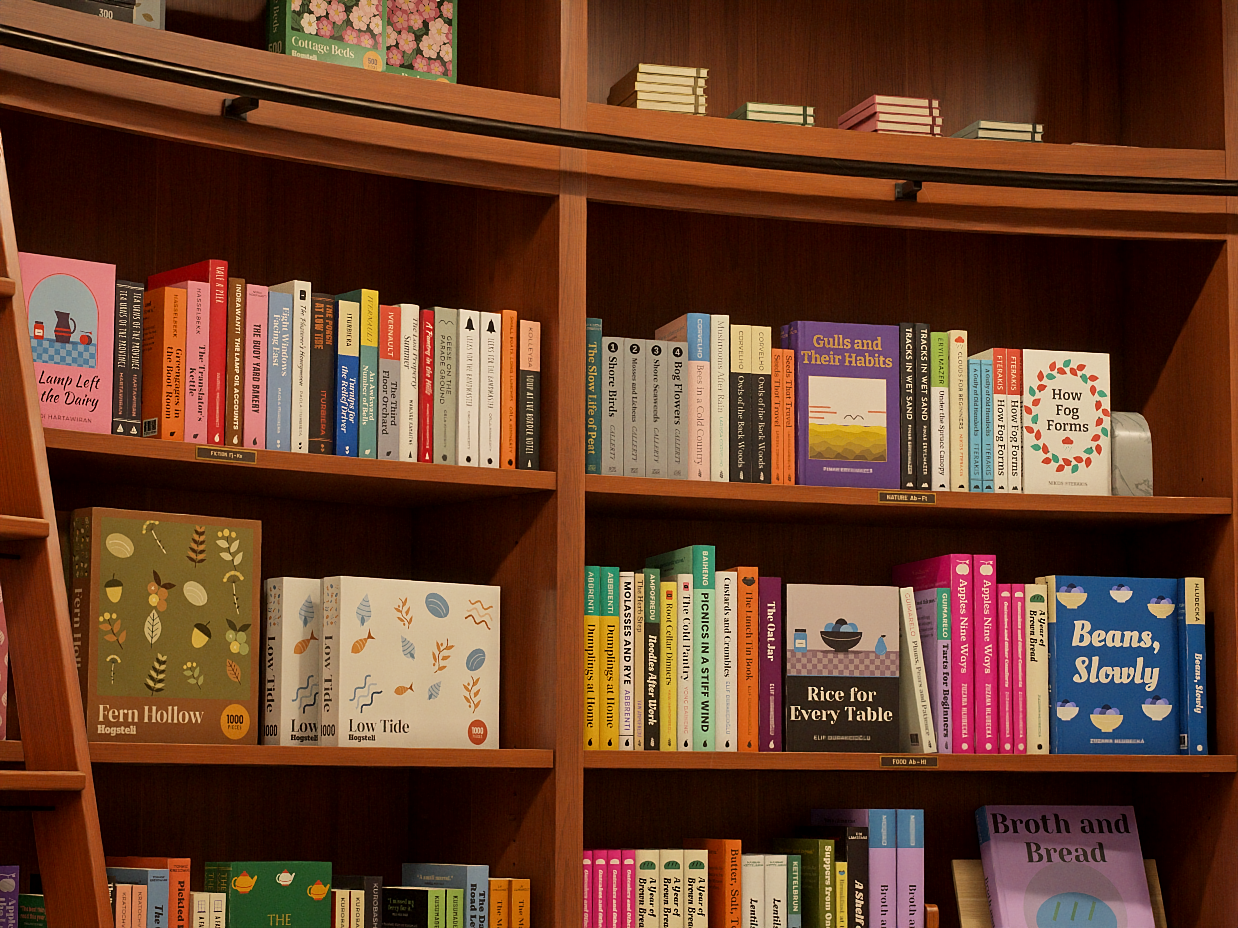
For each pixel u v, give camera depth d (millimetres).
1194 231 4218
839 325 4101
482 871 3784
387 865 4061
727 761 3949
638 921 3891
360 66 3828
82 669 3491
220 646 3614
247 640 3643
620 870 3881
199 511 3916
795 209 4078
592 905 3870
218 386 3623
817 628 4039
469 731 3842
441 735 3809
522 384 3888
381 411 3767
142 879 3505
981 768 4068
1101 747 4133
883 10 4488
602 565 4254
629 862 3887
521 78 4017
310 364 3717
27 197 3790
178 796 3854
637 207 4334
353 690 3720
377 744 3738
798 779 4303
